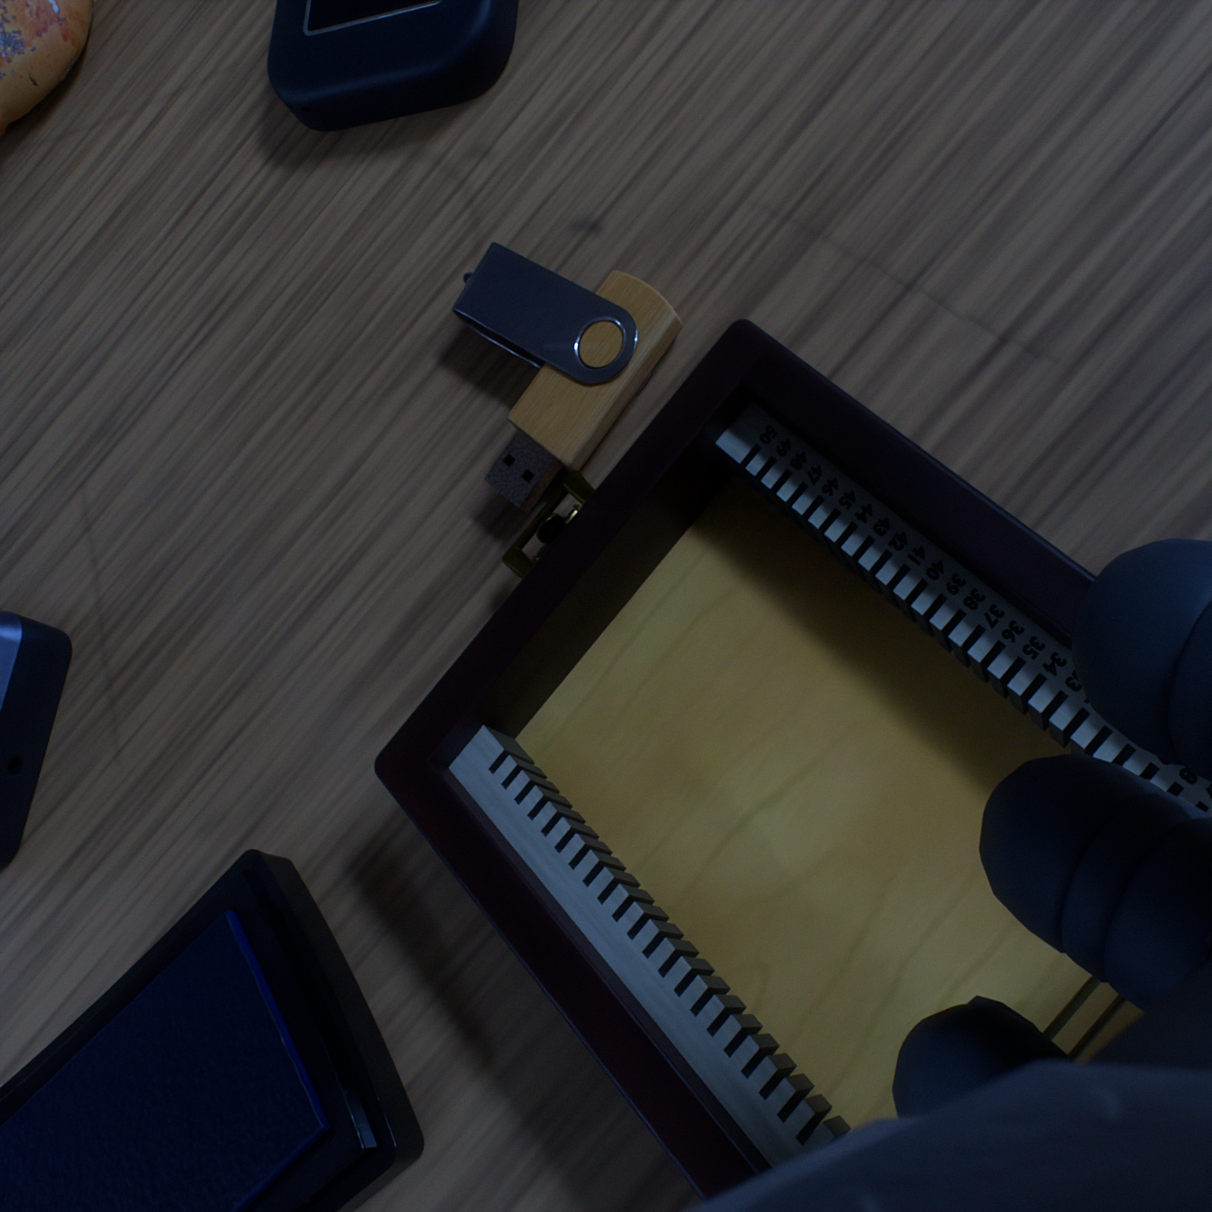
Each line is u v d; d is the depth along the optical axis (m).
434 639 0.254
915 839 0.201
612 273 0.250
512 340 0.254
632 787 0.223
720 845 0.213
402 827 0.244
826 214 0.246
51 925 0.271
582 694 0.233
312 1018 0.222
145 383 0.310
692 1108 0.182
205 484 0.292
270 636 0.271
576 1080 0.215
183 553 0.288
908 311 0.233
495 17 0.282
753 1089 0.186
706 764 0.219
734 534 0.230
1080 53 0.234
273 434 0.288
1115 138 0.227
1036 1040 0.131
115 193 0.336
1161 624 0.103
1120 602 0.107
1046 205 0.228
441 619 0.254
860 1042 0.195
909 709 0.207
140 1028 0.232
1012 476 0.216
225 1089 0.221
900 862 0.201
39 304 0.335
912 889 0.199
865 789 0.206
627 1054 0.188
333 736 0.256
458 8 0.283
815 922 0.203
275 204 0.311
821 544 0.222
